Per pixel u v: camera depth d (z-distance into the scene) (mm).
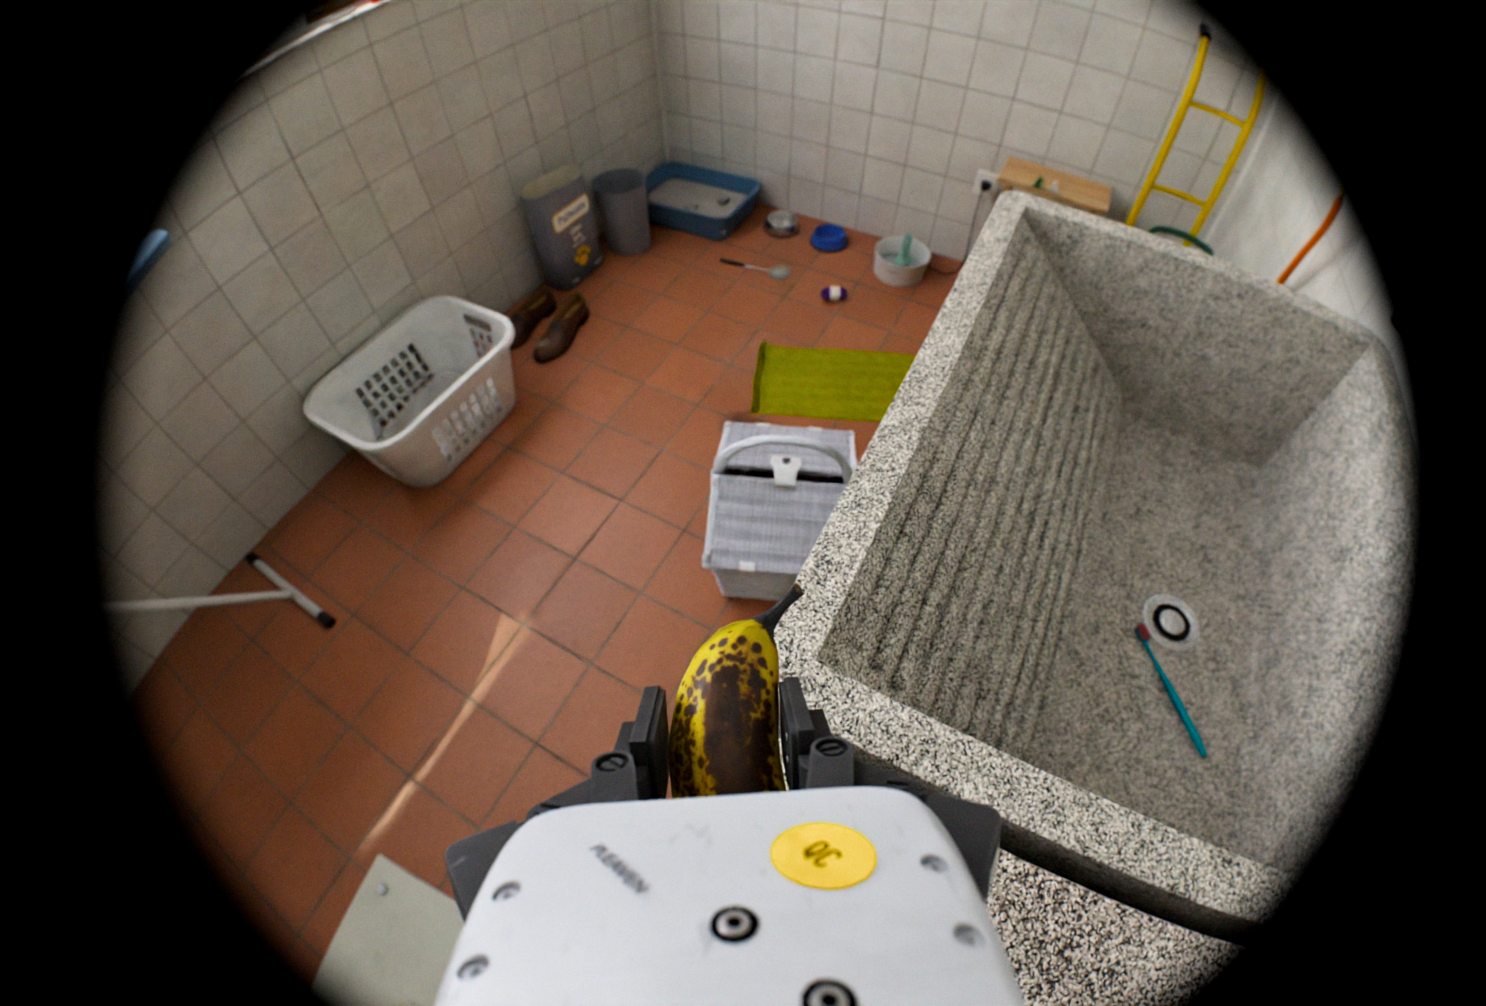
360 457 1628
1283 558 712
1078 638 711
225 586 1381
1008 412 653
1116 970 286
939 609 518
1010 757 368
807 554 1225
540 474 1594
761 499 1266
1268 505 798
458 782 1141
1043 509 655
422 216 1545
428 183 1515
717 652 205
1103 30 1409
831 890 98
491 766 1162
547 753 1181
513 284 1972
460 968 84
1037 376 716
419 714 1218
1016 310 704
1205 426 868
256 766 1131
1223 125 1420
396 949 945
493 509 1527
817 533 1237
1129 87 1488
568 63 1752
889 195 2123
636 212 2057
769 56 1925
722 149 2300
